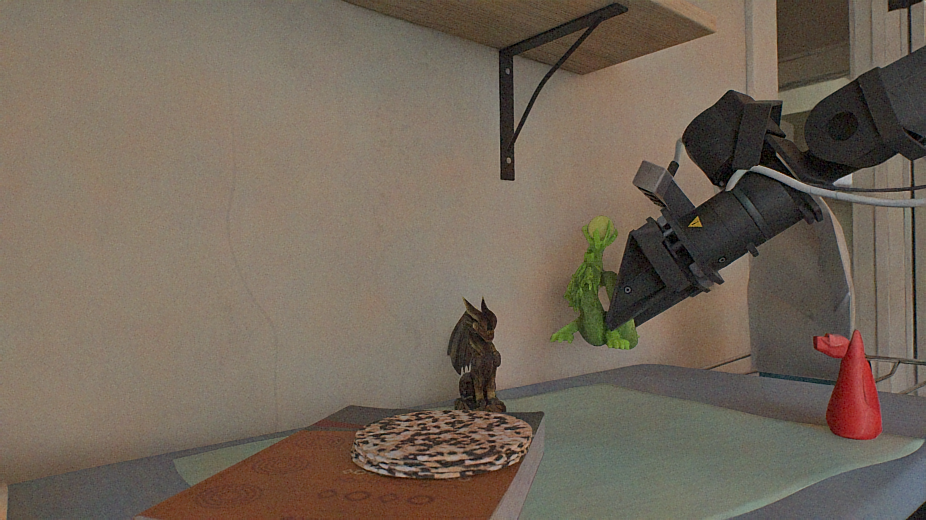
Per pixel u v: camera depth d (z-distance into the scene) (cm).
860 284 193.1
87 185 46.8
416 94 67.2
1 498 28.3
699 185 106.5
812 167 54.7
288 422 57.0
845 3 320.4
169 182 50.6
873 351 190.4
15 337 43.8
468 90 72.1
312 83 59.1
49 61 45.4
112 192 47.9
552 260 81.3
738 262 115.4
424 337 67.4
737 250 55.8
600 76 88.6
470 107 72.3
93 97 47.2
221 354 53.2
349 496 27.5
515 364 76.5
